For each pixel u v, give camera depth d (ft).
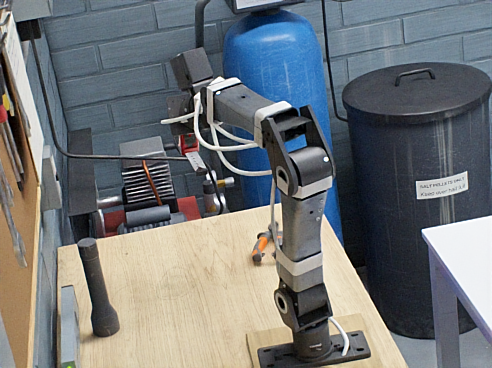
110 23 10.836
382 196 10.415
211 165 11.666
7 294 4.423
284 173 5.113
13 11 7.747
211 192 9.543
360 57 11.408
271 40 9.715
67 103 11.111
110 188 11.593
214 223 7.595
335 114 10.549
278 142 5.064
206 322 6.368
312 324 5.671
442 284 7.926
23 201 5.590
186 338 6.236
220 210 8.835
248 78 9.853
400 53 11.460
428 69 10.391
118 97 11.170
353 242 12.343
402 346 10.933
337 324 5.798
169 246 7.367
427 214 10.294
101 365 6.105
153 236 7.548
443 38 11.475
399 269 10.701
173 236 7.501
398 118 9.864
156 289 6.832
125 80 11.106
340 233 10.864
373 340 5.926
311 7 11.096
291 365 5.715
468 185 10.265
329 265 6.784
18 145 5.865
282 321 6.251
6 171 5.154
